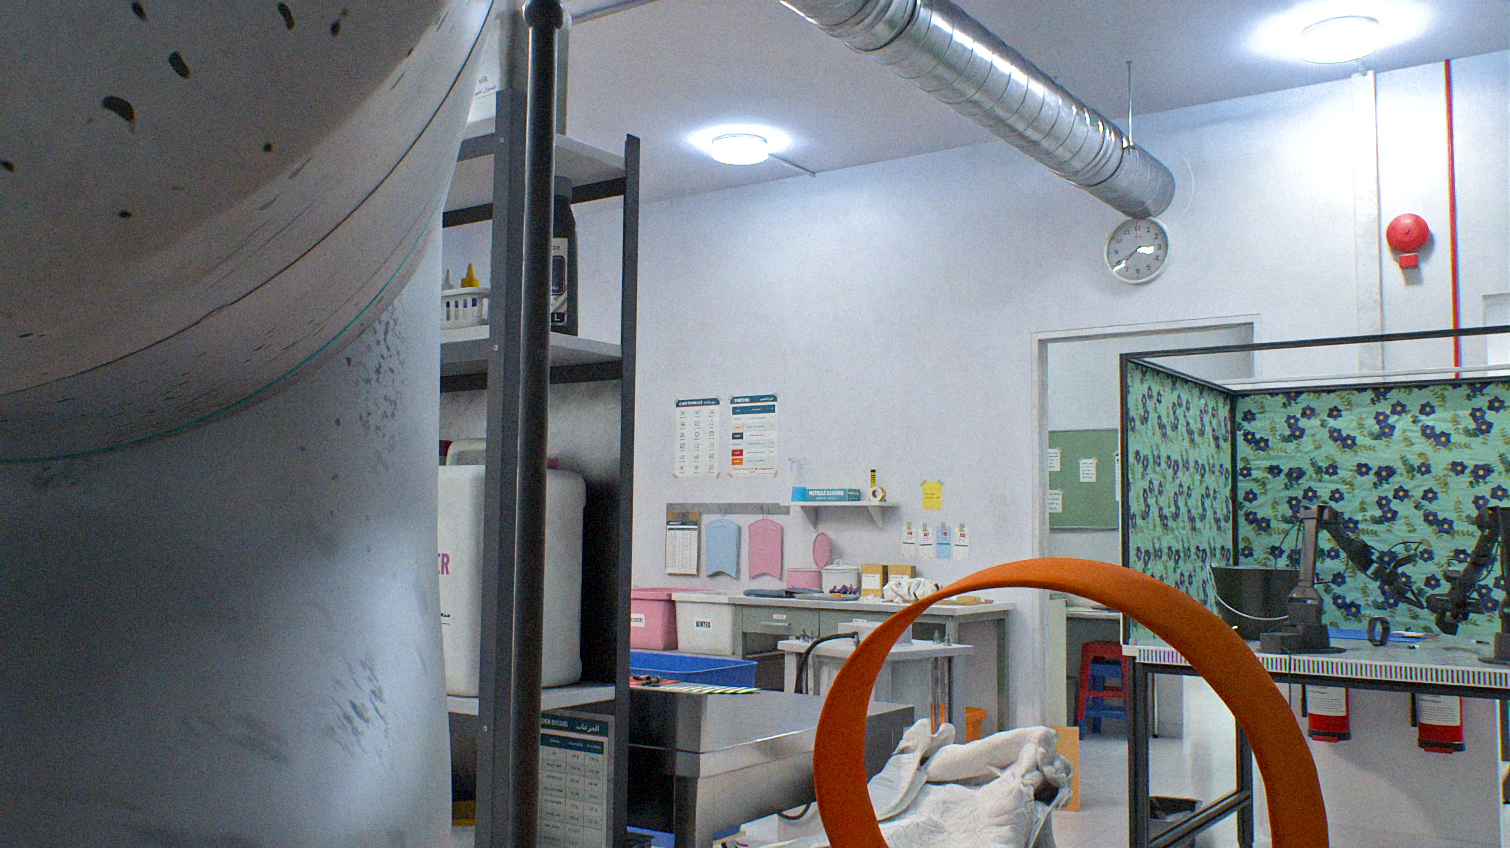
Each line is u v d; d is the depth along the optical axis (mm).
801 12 3370
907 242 6197
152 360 114
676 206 7056
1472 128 4823
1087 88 5244
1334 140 5104
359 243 128
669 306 7034
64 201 79
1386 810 4825
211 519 173
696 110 5580
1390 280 4949
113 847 139
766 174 6574
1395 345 4922
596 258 7376
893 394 6181
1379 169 5000
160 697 154
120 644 157
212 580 169
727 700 2556
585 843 2008
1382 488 4714
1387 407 4723
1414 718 4691
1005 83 4055
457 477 1840
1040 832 2168
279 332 137
